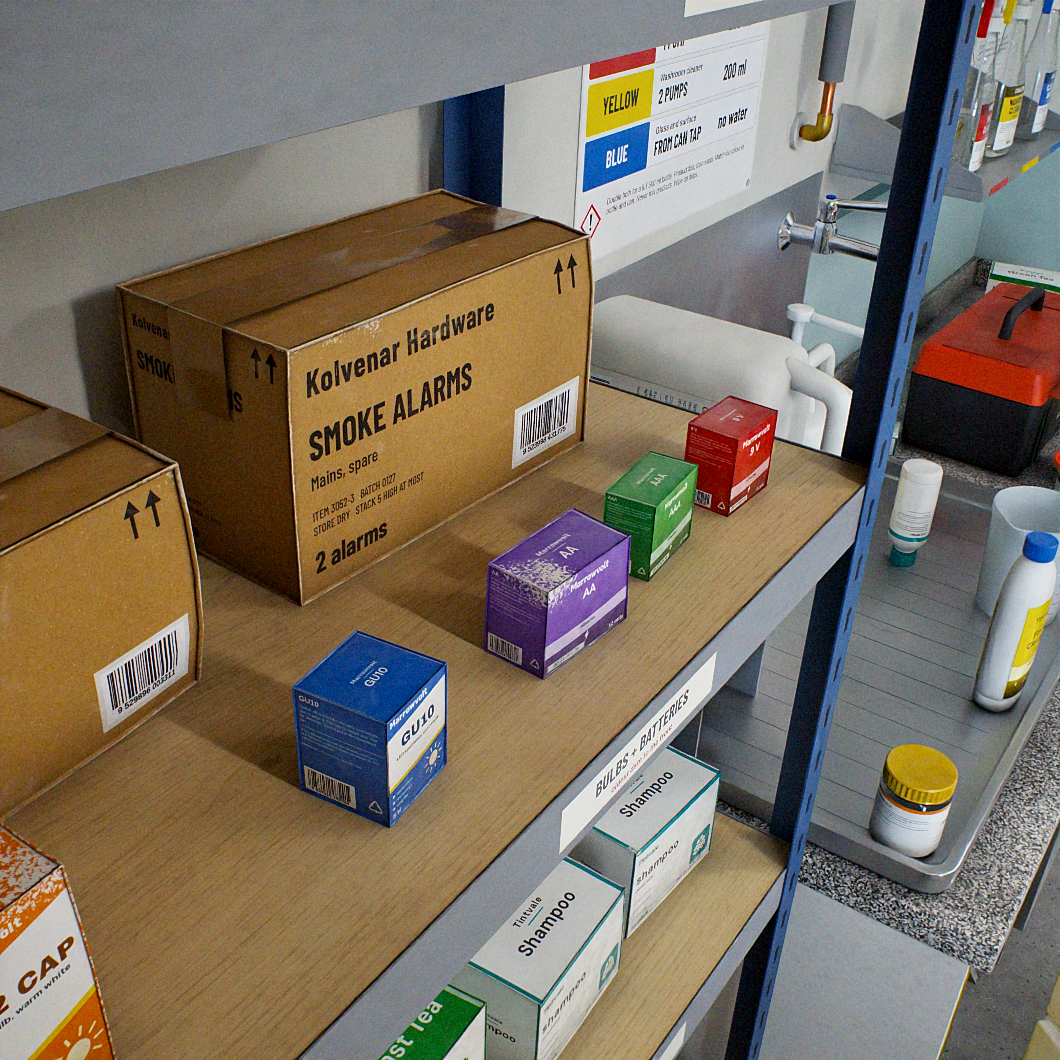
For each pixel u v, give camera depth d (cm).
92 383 80.4
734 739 133.4
